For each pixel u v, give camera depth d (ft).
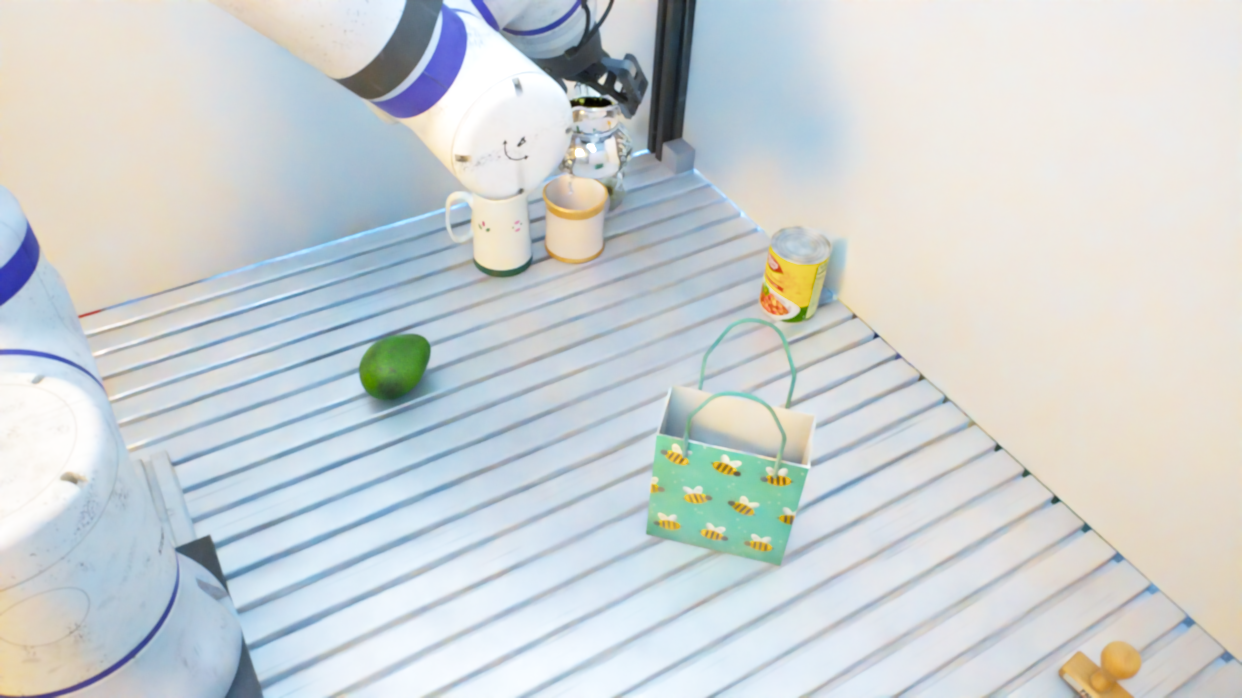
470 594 2.960
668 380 3.671
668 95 4.521
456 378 3.631
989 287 3.290
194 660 2.420
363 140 3.963
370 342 3.791
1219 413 2.687
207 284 3.961
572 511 3.205
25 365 2.201
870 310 3.904
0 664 2.024
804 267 3.719
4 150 3.257
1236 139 2.395
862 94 3.522
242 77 3.528
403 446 3.377
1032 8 2.779
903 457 3.481
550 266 4.144
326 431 3.412
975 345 3.443
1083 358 3.039
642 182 4.643
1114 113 2.662
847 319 4.011
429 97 2.081
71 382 2.257
